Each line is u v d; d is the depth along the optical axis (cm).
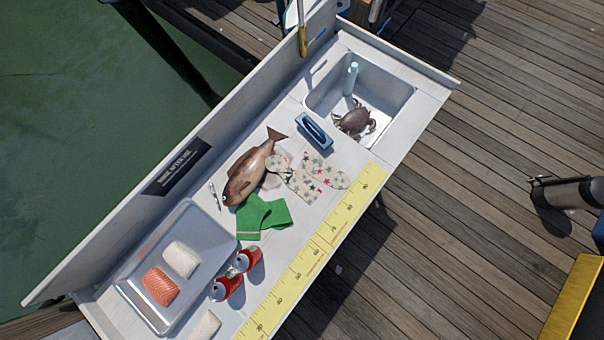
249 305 55.8
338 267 138.9
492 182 147.8
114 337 54.3
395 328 127.8
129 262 57.3
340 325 129.9
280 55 64.5
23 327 46.2
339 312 131.9
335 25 80.3
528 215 140.5
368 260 138.9
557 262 132.2
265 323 54.1
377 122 84.0
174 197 66.6
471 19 186.9
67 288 54.0
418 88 70.5
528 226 138.7
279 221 59.2
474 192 146.6
